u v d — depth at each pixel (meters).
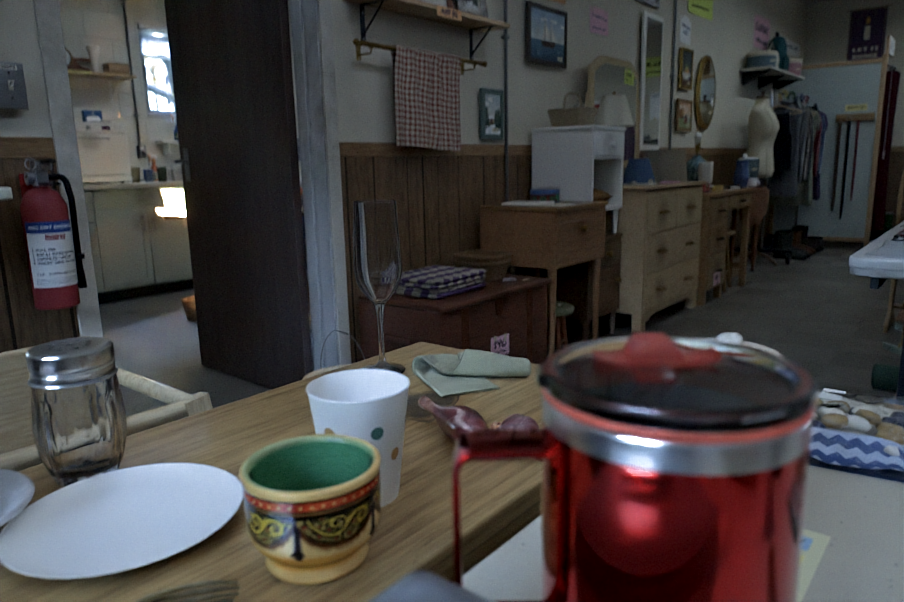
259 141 2.729
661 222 3.849
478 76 3.219
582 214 3.171
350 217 2.679
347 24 2.562
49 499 0.510
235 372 3.171
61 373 0.527
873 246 1.762
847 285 5.120
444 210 3.128
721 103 5.940
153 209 5.195
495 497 0.521
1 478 0.526
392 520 0.490
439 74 2.856
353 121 2.638
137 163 5.648
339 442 0.469
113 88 5.432
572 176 3.467
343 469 0.472
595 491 0.254
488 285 2.868
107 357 0.553
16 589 0.419
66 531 0.478
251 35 2.645
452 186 3.155
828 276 5.523
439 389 0.763
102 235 4.919
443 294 2.606
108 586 0.420
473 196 3.289
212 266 3.149
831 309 4.328
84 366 0.535
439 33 2.971
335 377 0.544
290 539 0.396
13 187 1.754
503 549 0.415
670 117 5.054
